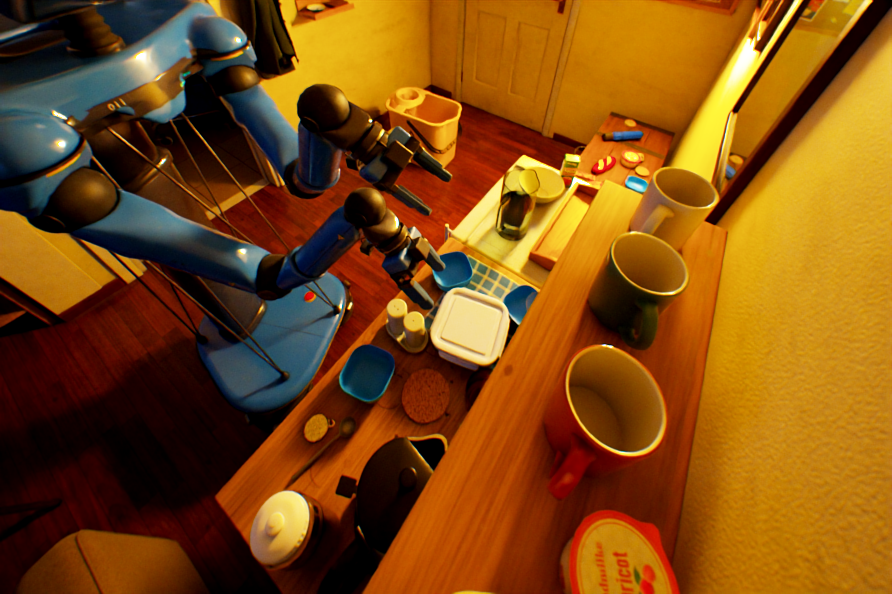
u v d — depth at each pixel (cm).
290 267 73.5
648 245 41.4
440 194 238.6
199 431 139.1
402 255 66.5
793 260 32.9
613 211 56.4
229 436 138.3
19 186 51.4
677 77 214.8
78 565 73.4
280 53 181.1
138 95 67.5
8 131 50.4
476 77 302.3
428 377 76.8
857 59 40.0
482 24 271.6
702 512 28.1
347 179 245.8
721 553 24.1
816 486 19.7
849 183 30.2
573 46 240.4
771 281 34.9
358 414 71.9
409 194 58.5
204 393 148.6
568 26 234.1
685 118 224.5
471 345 76.6
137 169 87.2
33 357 156.2
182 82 76.2
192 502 124.2
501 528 29.6
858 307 22.9
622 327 40.2
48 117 55.4
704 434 33.3
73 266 160.8
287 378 128.7
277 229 212.2
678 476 32.5
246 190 234.2
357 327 171.2
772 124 51.7
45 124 53.7
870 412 18.7
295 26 202.0
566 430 29.1
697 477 31.0
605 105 249.7
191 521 120.8
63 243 155.3
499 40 270.8
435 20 293.5
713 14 189.1
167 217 67.7
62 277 159.1
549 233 109.2
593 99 252.4
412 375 77.0
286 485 63.6
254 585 111.0
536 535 29.4
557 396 30.5
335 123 53.1
